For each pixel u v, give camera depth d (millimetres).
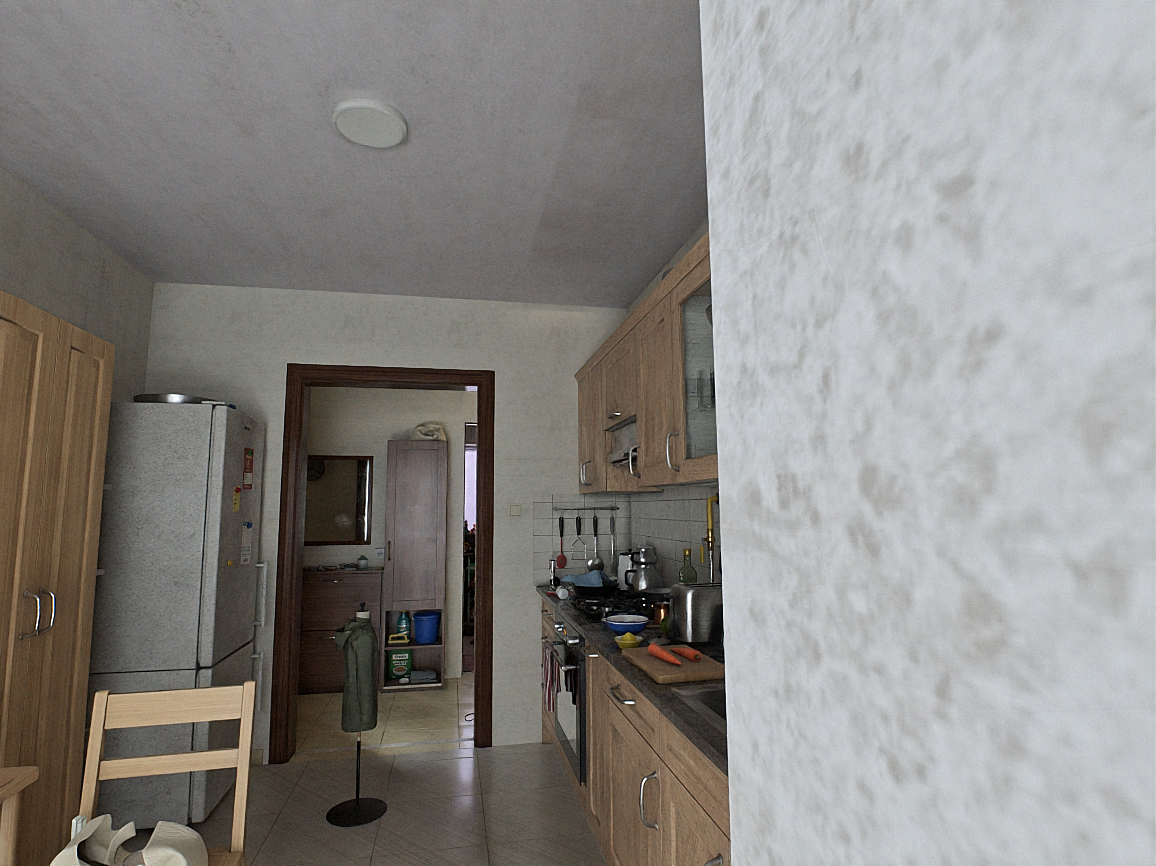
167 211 2621
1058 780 59
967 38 71
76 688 2091
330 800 2843
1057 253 60
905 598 80
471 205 2609
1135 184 53
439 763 3261
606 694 2105
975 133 70
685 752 1400
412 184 2433
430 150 2202
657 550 3303
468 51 1721
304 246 2997
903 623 80
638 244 3015
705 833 1277
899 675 80
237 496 2933
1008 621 65
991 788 66
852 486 91
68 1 1517
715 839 1229
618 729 1948
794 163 108
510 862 2336
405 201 2568
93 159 2218
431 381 3671
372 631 2772
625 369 2787
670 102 1949
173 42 1665
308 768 3197
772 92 116
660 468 2294
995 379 67
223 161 2250
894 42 83
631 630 2162
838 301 95
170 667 2601
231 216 2677
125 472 2658
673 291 2187
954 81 73
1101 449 56
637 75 1825
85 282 2785
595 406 3362
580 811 2731
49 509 1939
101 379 2224
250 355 3490
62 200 2509
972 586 69
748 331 124
